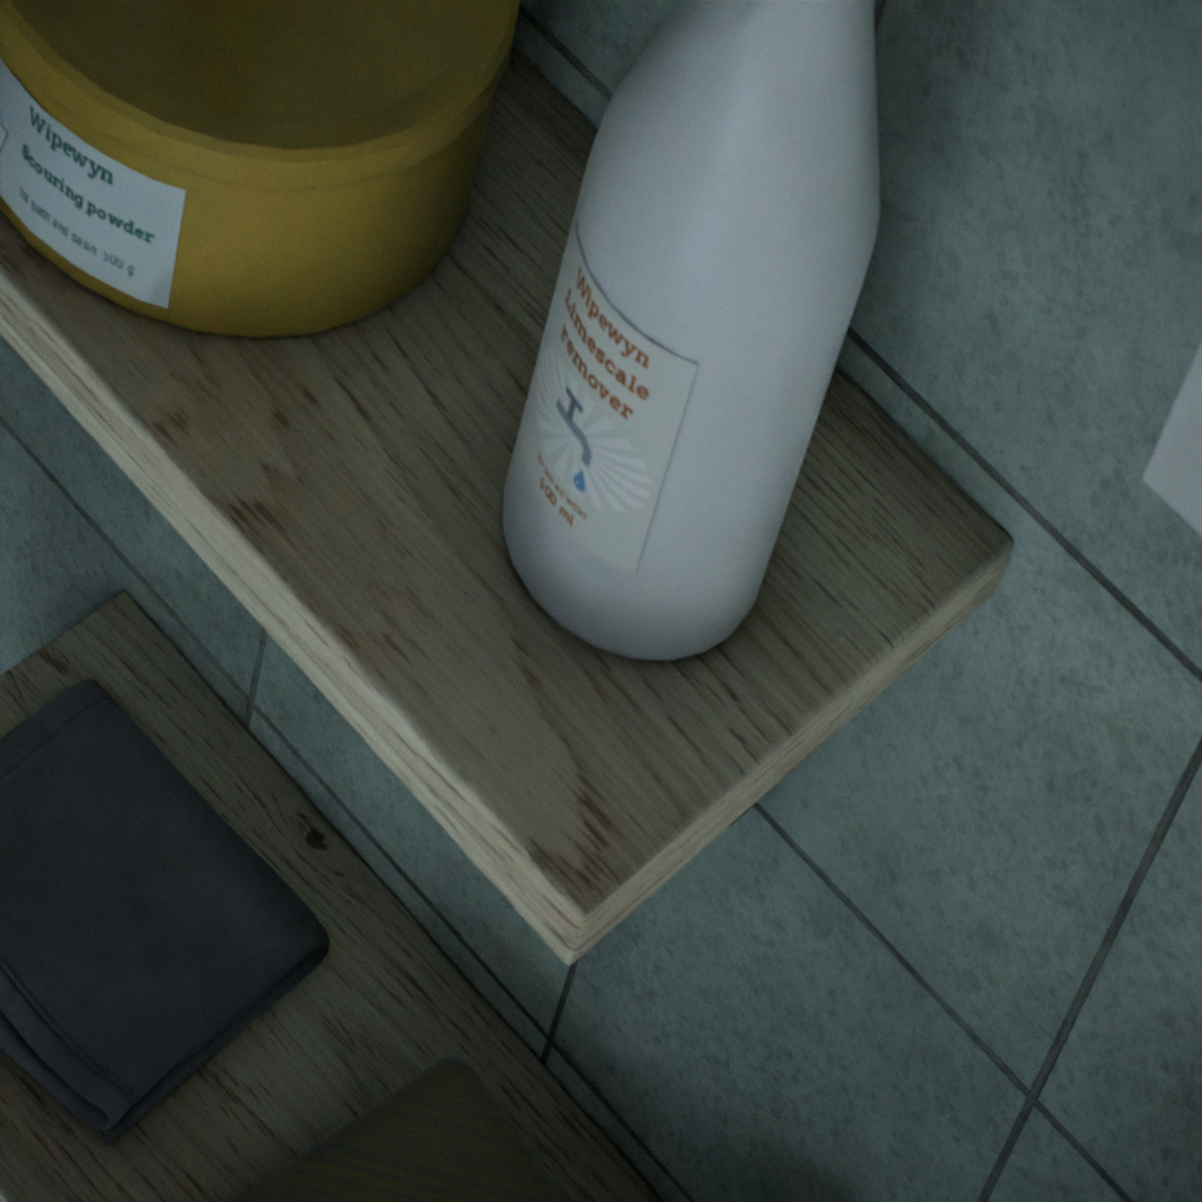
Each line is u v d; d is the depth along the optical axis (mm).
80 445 1156
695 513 761
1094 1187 926
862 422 863
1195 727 833
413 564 798
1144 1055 891
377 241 821
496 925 1086
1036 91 791
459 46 824
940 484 856
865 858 942
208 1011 1063
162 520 1137
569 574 783
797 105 700
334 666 782
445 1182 1013
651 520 763
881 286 852
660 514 761
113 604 1164
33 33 790
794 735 797
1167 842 855
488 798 762
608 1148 1083
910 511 848
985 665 877
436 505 810
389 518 804
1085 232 797
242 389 817
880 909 946
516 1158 1024
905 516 847
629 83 729
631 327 733
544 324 855
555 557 784
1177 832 851
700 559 772
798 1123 1011
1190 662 825
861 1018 970
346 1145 1012
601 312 738
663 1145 1066
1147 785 852
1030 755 878
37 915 1071
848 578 829
